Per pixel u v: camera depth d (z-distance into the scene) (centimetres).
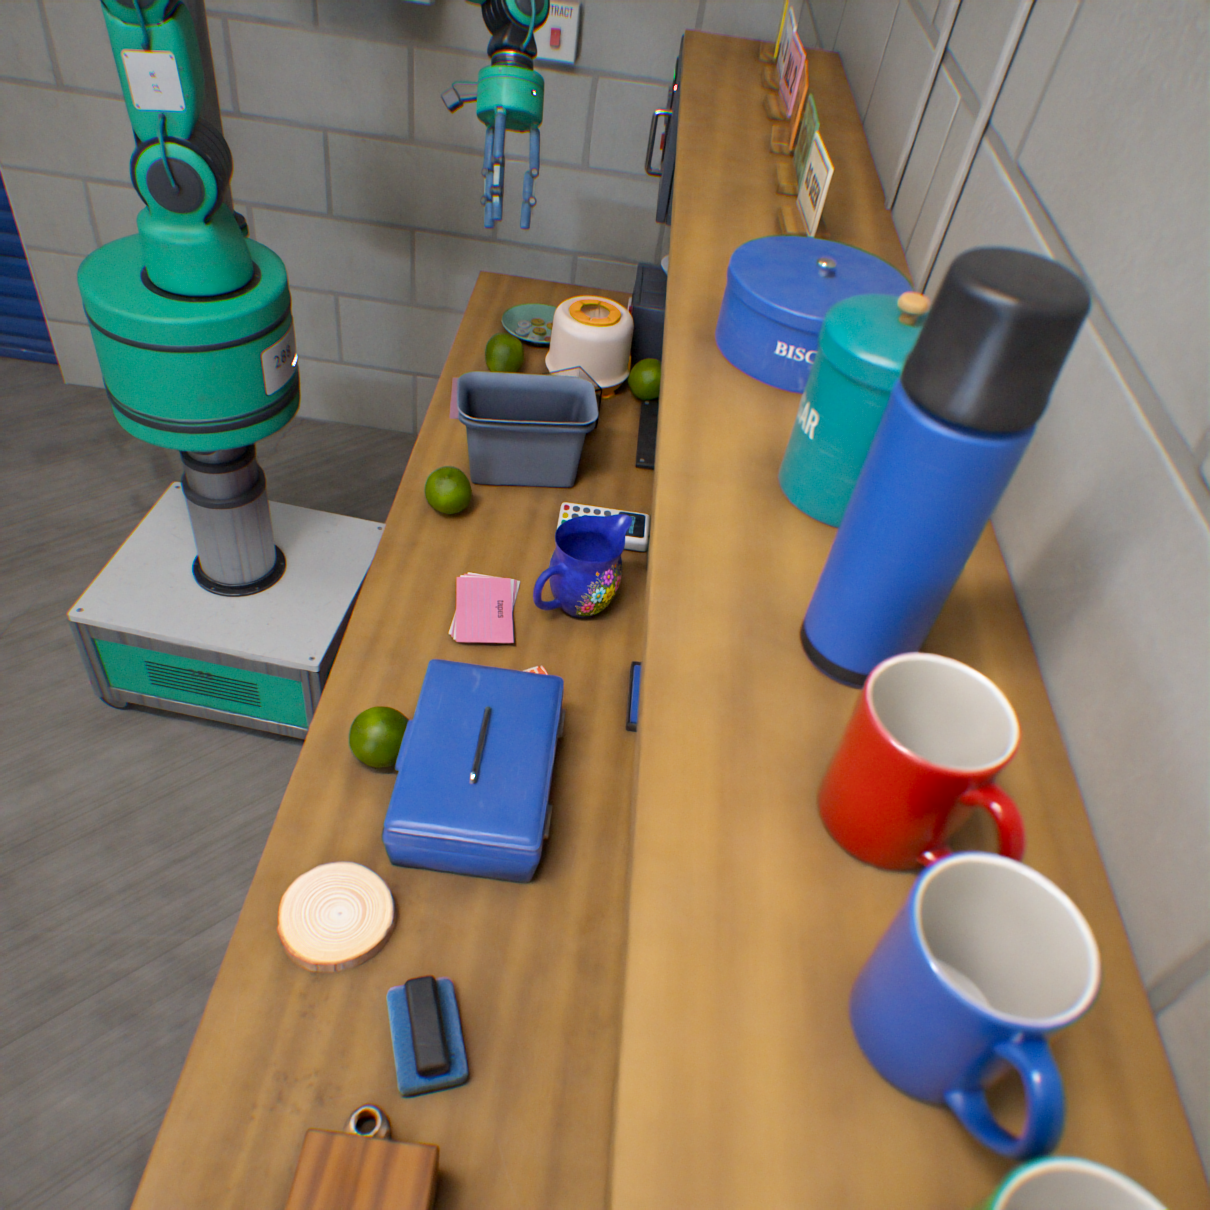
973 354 46.9
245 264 166.5
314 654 203.1
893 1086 45.5
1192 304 55.8
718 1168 42.2
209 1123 86.9
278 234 271.7
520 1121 90.0
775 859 53.4
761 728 59.9
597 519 133.6
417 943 100.8
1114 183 66.7
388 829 101.0
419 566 140.5
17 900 192.2
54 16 237.7
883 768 48.8
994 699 51.0
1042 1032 38.4
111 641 206.5
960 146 99.6
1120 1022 49.1
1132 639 56.9
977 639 67.8
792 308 83.3
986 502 52.7
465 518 149.1
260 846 206.5
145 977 184.6
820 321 82.7
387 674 125.7
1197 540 52.2
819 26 195.9
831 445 70.7
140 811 209.0
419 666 127.2
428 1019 90.8
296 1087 89.8
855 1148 43.4
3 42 242.8
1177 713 51.8
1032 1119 37.7
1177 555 53.8
